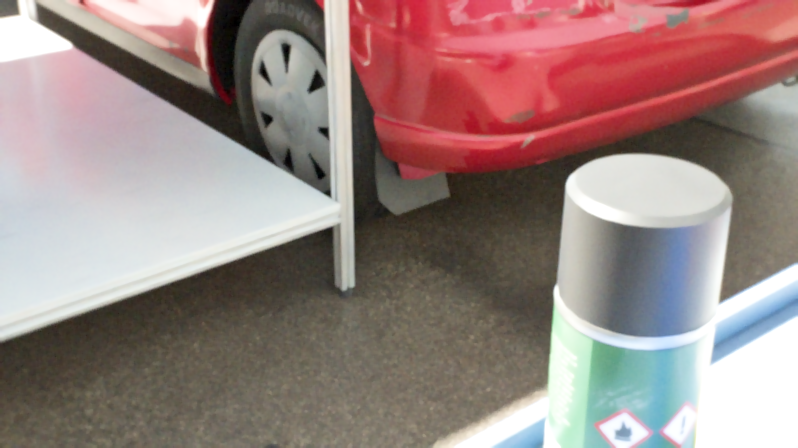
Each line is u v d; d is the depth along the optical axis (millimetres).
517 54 2026
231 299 2340
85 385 2066
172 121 2625
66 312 1924
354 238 2587
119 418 1977
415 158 2207
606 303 425
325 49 2338
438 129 2151
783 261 2498
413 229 2630
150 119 2634
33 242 2083
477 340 2202
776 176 2903
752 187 2844
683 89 2352
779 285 667
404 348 2176
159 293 2361
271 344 2187
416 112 2156
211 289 2376
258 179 2338
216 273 2438
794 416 543
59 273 1980
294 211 2204
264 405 2010
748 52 2406
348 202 2249
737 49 2372
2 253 2044
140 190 2286
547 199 2779
